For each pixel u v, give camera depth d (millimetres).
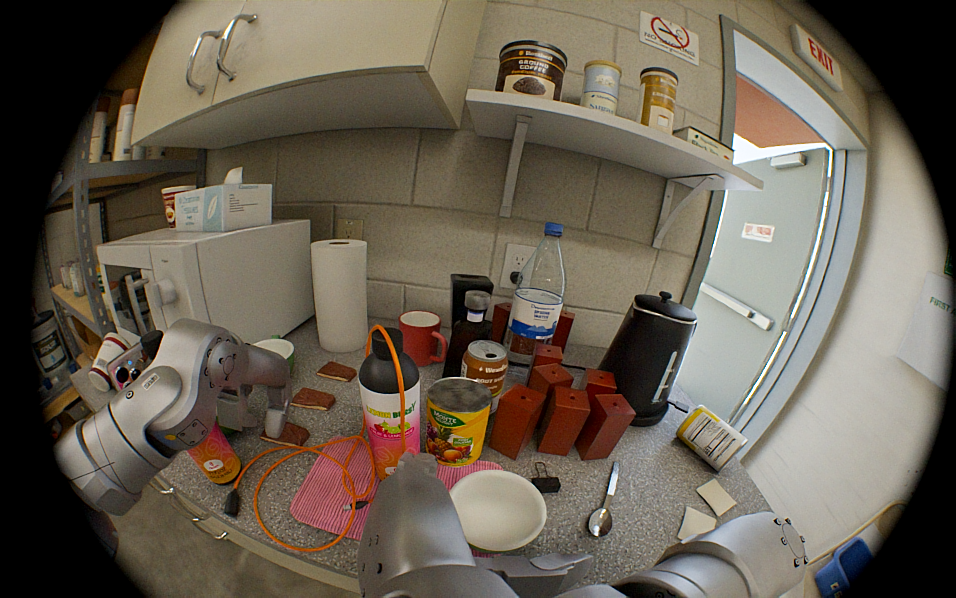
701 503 267
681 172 450
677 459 354
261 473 234
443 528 94
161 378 92
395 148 536
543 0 354
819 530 401
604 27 380
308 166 544
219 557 443
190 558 360
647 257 628
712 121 460
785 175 864
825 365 699
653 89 343
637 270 643
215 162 509
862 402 458
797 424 780
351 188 574
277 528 179
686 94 439
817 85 297
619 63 425
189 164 442
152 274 235
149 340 126
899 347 320
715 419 348
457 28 273
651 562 195
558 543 230
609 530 238
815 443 641
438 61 263
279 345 421
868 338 482
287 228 462
